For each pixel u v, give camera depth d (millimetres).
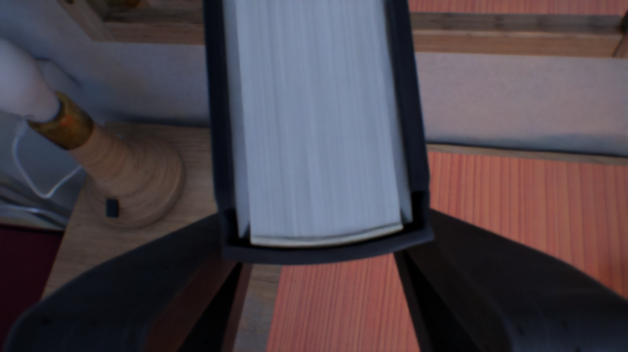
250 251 82
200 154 666
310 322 557
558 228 552
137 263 93
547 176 577
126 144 594
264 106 90
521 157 592
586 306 73
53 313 74
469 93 534
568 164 578
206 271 97
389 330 540
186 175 657
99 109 720
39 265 934
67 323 72
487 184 585
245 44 92
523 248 96
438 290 101
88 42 563
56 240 949
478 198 580
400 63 88
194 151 669
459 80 516
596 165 572
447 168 600
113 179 588
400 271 132
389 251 83
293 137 89
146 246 102
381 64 91
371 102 90
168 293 81
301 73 91
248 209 87
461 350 109
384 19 93
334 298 563
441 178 597
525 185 577
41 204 823
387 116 90
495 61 478
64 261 637
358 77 91
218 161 85
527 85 505
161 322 76
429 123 605
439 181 595
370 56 92
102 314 74
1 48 420
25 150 937
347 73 91
